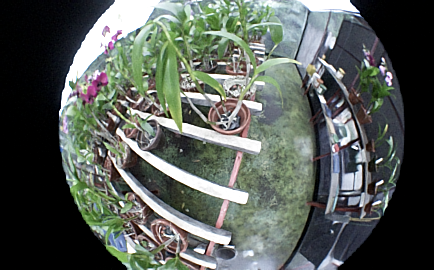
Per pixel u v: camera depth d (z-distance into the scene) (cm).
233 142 37.7
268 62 24.2
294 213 75.7
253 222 76.7
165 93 19.6
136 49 9.3
